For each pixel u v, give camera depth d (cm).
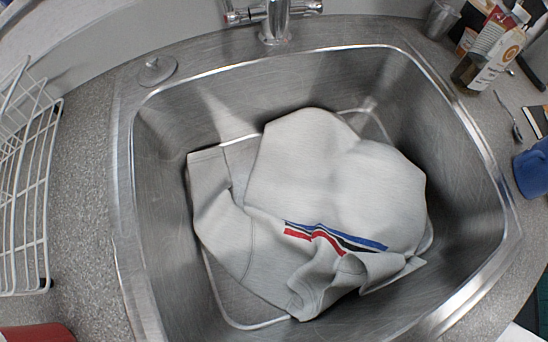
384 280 30.2
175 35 29.2
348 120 44.7
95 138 23.5
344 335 19.7
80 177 21.4
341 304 29.1
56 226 18.9
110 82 27.4
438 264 25.7
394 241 30.7
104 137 23.5
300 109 39.8
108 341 14.7
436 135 30.7
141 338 15.0
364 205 33.4
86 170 21.8
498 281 16.4
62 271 17.0
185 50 29.0
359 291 28.6
